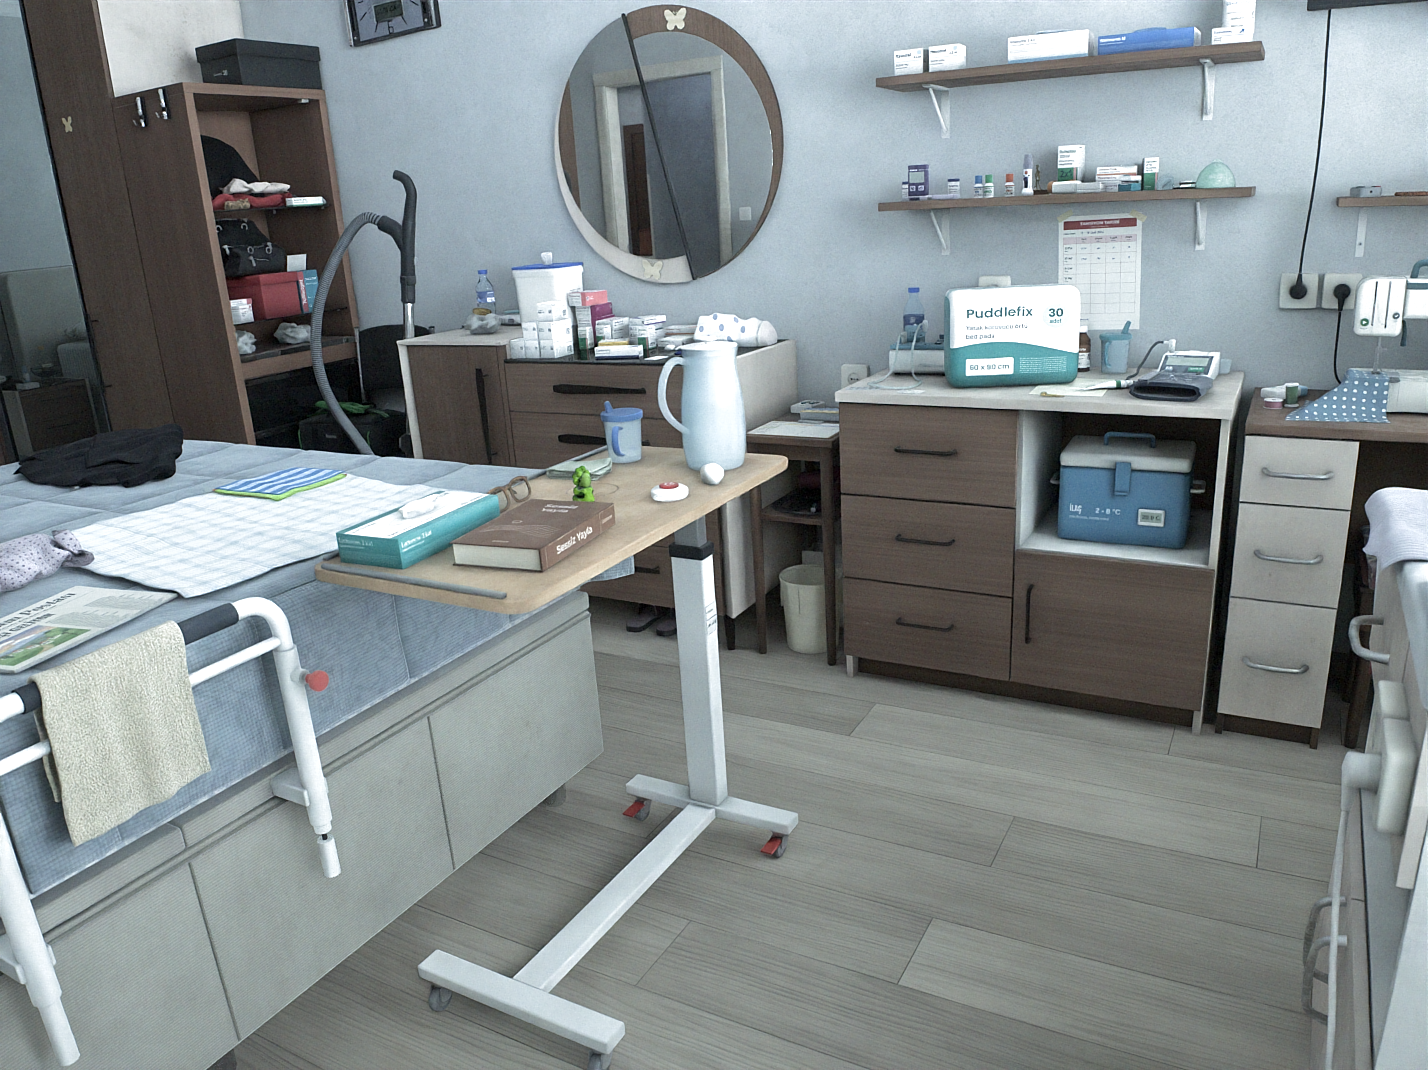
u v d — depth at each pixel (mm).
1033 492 2597
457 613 1863
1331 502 2166
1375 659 1185
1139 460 2417
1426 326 2373
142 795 1271
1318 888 1884
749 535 3022
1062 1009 1651
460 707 1910
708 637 2020
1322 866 1944
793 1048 1613
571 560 1400
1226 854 2005
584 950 1755
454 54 3470
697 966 1806
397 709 1769
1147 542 2464
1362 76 2286
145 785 1271
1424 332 2378
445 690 1870
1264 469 2204
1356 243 2389
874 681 2838
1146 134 2544
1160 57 2295
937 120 2780
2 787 1186
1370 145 2320
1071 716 2580
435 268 3791
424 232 3766
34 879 1227
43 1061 1270
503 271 3644
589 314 3350
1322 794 2174
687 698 2085
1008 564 2529
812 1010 1689
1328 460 2145
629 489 1737
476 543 1387
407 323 3338
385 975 1823
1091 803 2209
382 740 1741
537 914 1968
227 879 1497
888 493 2629
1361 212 2365
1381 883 1262
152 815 1366
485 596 1286
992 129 2718
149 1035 1402
